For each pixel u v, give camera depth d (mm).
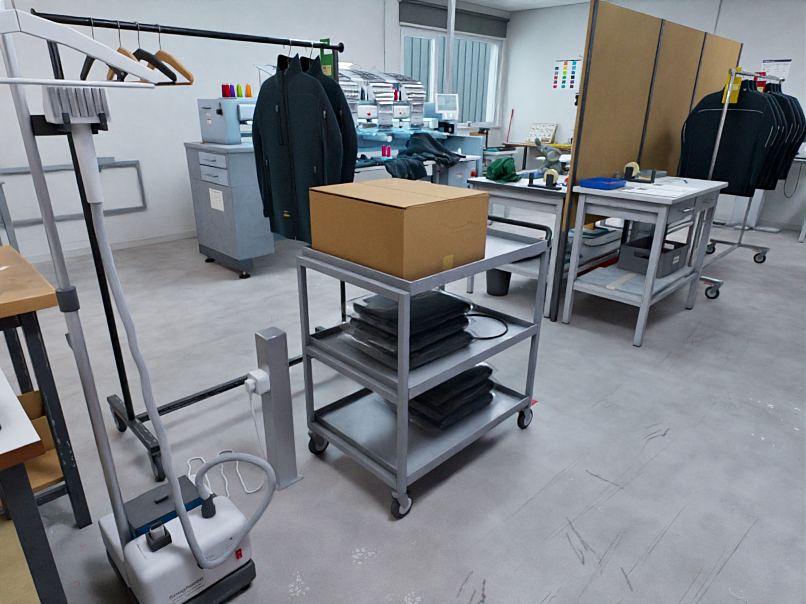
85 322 3390
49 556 1014
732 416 2461
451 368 1762
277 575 1602
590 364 2935
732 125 3693
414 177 5053
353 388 2654
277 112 2252
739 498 1945
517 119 8508
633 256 3547
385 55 6672
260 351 1792
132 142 4882
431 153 5321
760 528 1808
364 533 1763
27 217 4466
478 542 1733
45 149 4426
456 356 1902
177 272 4395
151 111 4925
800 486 2011
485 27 7814
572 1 7226
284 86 2179
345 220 1661
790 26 5819
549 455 2169
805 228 5601
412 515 1843
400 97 5525
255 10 5356
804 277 4499
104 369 2805
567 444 2240
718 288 3927
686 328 3430
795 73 5889
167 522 1447
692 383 2749
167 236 5334
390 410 2179
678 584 1592
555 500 1922
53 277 4229
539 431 2327
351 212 1629
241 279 4246
